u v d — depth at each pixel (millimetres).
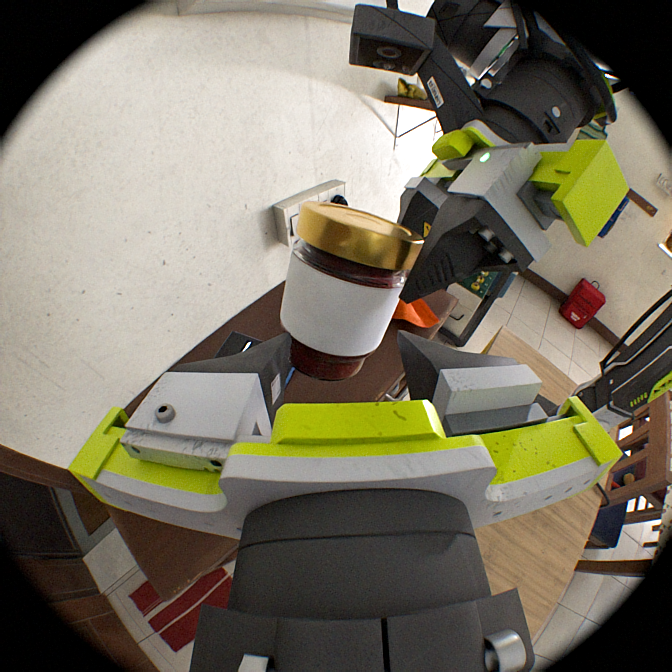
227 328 517
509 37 55
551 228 1452
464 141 99
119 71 123
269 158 367
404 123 538
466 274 115
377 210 715
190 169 284
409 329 514
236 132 294
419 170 746
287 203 439
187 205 317
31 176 122
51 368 251
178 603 683
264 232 467
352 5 165
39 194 142
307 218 123
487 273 1224
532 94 72
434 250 111
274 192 423
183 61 166
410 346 117
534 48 55
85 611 418
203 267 408
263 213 436
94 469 53
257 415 79
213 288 453
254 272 512
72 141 139
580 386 277
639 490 293
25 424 228
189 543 288
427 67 85
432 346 109
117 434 68
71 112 116
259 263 507
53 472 296
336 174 505
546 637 474
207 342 497
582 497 289
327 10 177
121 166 208
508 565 251
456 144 101
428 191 156
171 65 160
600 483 294
